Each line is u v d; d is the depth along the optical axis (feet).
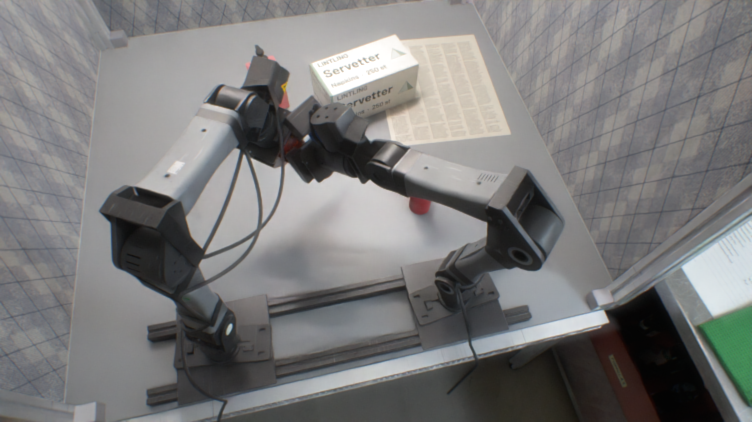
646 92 2.742
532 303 3.342
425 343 3.056
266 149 2.806
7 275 2.609
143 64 4.417
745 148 2.172
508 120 4.202
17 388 2.514
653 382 4.862
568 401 5.438
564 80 3.574
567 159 3.746
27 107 3.102
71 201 3.451
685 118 2.492
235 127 2.141
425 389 5.460
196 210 3.637
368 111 4.105
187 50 4.529
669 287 3.023
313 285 3.359
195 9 4.490
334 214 3.658
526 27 3.990
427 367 3.166
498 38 4.569
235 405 2.948
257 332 3.024
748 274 3.082
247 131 2.293
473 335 3.092
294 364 2.998
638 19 2.691
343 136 2.355
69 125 3.625
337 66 3.877
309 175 2.831
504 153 4.013
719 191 2.364
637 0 2.669
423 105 4.259
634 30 2.740
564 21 3.423
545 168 3.947
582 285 3.423
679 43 2.435
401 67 3.893
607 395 4.796
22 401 2.358
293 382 3.032
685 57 2.415
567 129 3.663
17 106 2.991
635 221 3.061
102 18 4.342
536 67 3.954
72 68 3.841
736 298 2.993
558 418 5.342
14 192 2.807
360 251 3.505
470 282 2.664
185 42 4.585
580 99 3.415
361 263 3.457
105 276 3.341
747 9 2.030
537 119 4.109
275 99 2.474
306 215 3.646
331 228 3.595
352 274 3.411
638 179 2.956
